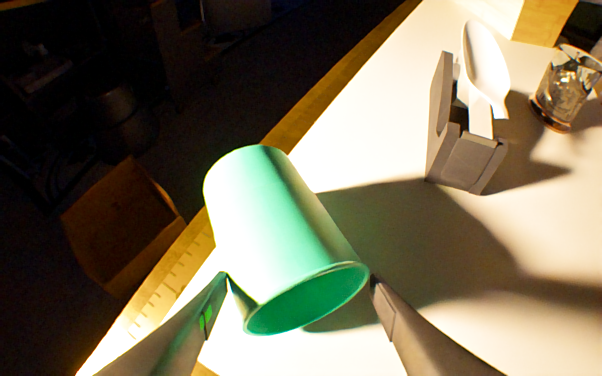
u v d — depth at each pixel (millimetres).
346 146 286
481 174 233
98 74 1689
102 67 1590
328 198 249
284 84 1902
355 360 173
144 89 1685
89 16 1253
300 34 2376
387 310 125
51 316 914
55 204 1258
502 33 526
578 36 643
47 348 841
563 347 168
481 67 234
